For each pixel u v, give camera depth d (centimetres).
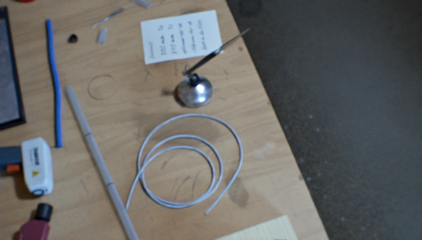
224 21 127.2
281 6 241.6
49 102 119.1
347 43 231.2
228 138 113.4
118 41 125.8
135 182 109.2
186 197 107.9
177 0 130.7
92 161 112.2
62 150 113.6
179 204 106.8
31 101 119.4
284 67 226.8
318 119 215.2
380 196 199.6
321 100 219.0
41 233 102.8
